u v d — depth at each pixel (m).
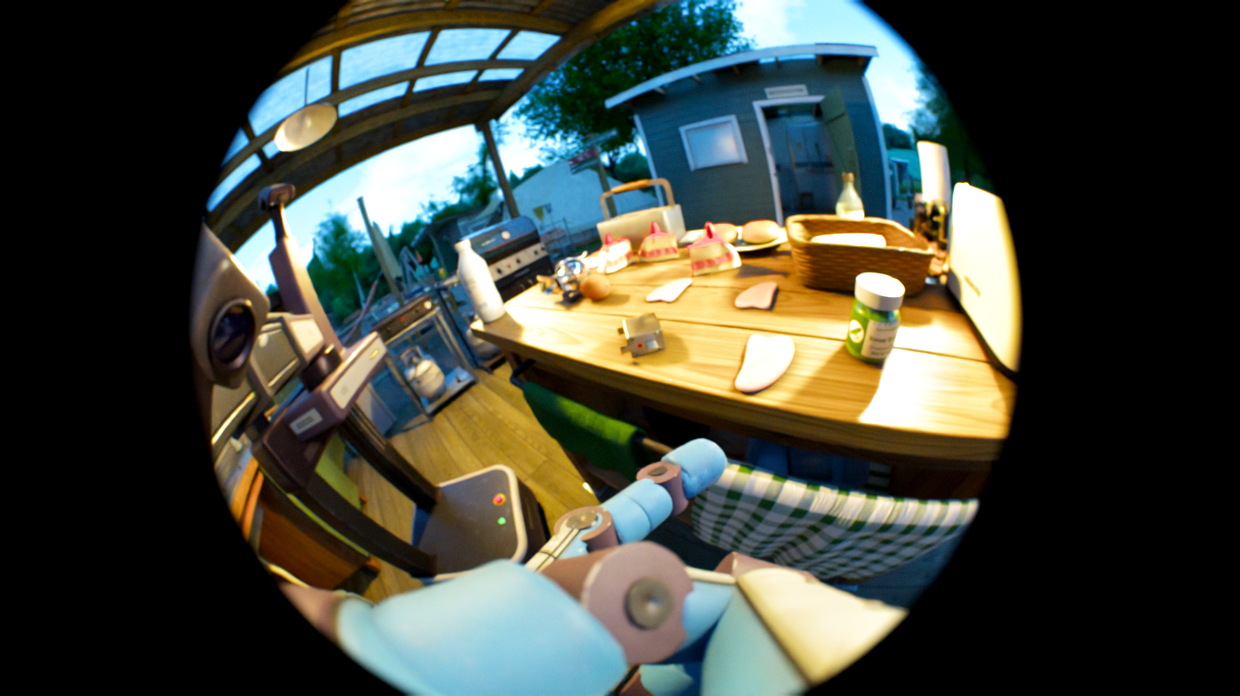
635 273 0.617
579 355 0.367
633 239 0.815
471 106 2.009
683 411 0.363
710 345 0.299
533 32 1.089
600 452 0.375
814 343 0.236
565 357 0.378
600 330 0.414
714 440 0.835
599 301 0.523
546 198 7.426
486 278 0.588
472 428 1.587
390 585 0.547
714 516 0.272
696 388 0.247
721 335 0.309
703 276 0.488
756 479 0.203
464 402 1.895
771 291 0.349
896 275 0.213
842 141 1.589
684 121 3.091
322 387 0.323
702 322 0.348
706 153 3.250
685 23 4.586
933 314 0.163
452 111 1.852
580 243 6.929
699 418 0.348
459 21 0.576
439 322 3.784
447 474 1.246
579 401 0.912
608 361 0.334
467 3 0.503
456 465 1.307
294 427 0.286
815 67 1.381
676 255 0.629
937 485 0.153
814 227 0.423
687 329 0.344
